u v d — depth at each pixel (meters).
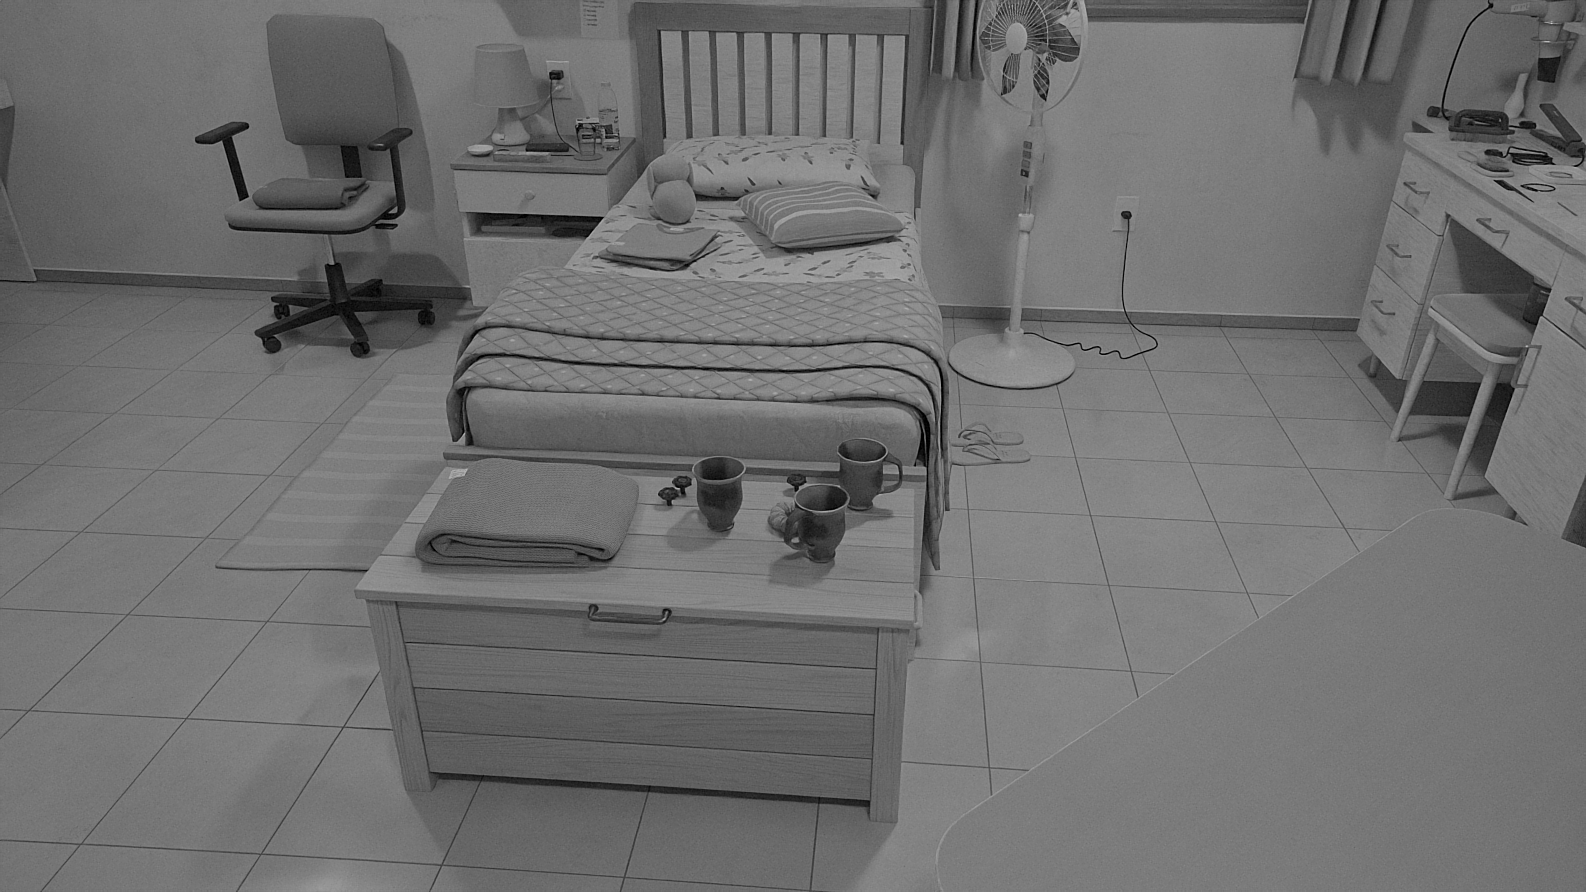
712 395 2.259
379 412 3.440
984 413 3.480
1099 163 3.862
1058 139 3.836
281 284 4.331
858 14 3.668
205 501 3.003
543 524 1.936
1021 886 1.230
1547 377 2.637
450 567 1.927
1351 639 1.610
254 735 2.236
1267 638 1.610
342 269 3.939
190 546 2.817
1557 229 2.611
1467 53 3.613
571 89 3.896
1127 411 3.499
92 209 4.262
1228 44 3.654
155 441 3.292
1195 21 3.629
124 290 4.340
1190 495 3.056
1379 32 3.504
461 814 2.058
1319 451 3.277
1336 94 3.699
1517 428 2.747
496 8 3.792
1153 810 1.327
